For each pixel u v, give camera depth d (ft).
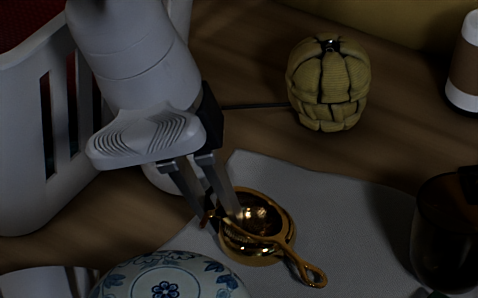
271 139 3.760
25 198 3.255
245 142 3.744
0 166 3.125
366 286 3.264
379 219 3.480
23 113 3.043
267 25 4.268
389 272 3.309
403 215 3.495
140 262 2.884
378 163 3.683
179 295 2.776
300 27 4.264
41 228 3.404
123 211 3.475
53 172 3.496
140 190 3.550
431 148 3.748
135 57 2.703
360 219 3.478
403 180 3.623
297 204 3.521
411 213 3.503
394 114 3.880
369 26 4.238
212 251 3.354
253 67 4.063
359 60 3.653
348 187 3.583
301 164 3.668
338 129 3.742
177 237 3.392
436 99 3.950
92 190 3.543
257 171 3.630
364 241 3.405
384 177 3.631
